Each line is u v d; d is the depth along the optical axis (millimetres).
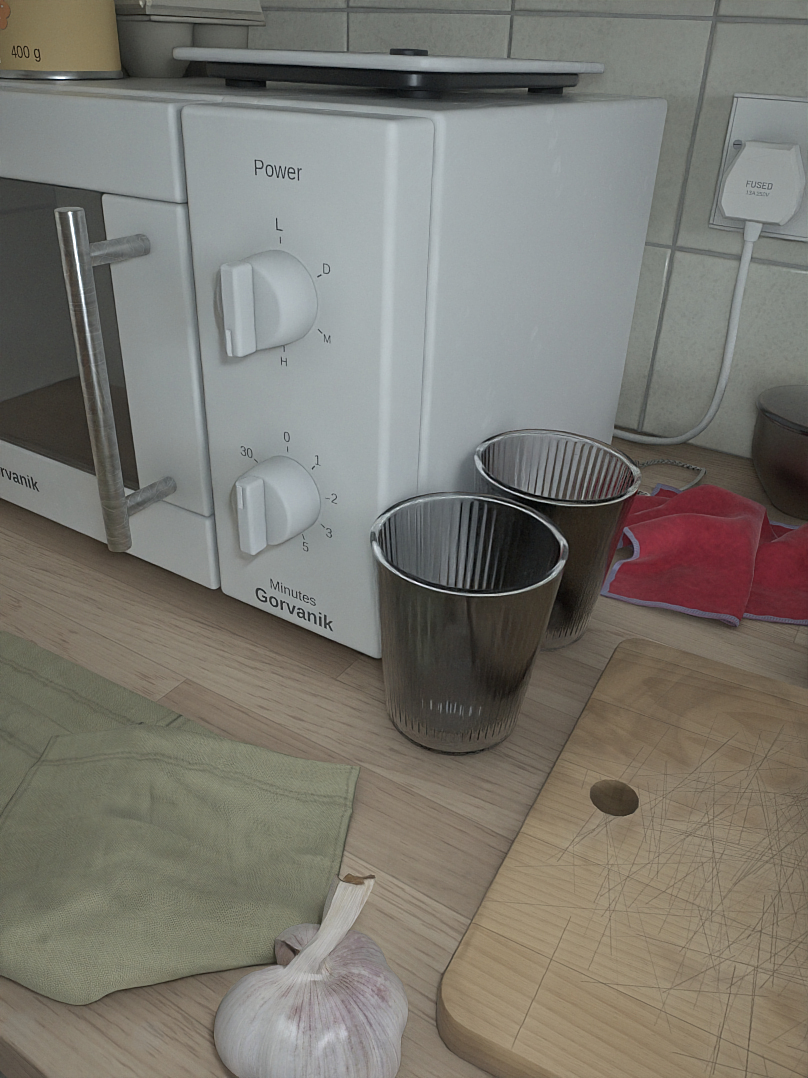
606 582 512
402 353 348
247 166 336
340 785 360
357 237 323
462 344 390
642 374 698
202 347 392
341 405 362
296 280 335
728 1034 257
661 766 356
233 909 295
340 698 416
